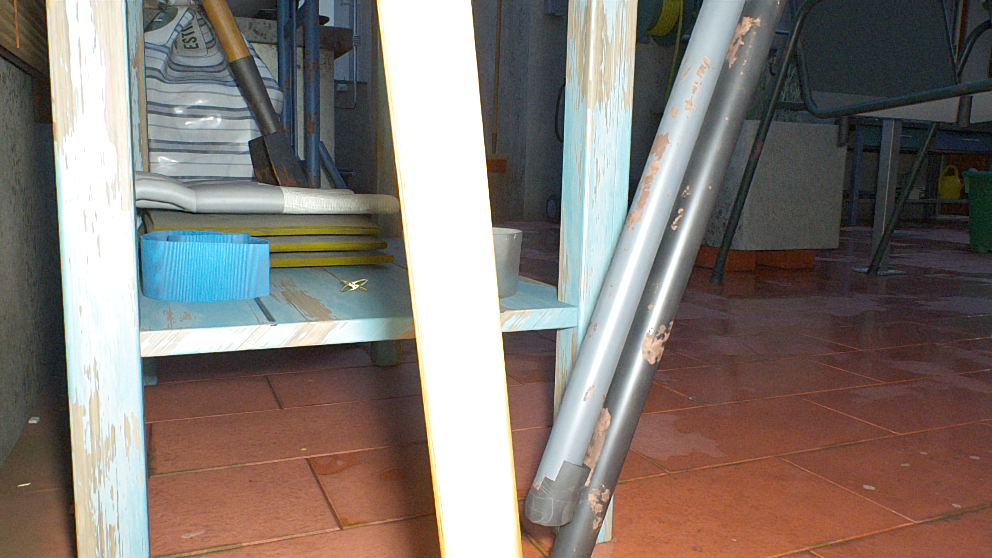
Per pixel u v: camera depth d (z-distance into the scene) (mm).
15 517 545
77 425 383
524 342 1149
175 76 1260
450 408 207
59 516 548
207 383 895
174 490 599
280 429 743
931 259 2528
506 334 1202
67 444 687
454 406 206
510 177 4171
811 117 4080
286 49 1587
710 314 1421
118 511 396
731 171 2003
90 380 382
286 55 1588
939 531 561
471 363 204
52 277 948
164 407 803
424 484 622
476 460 210
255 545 516
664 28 3873
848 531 557
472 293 202
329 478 629
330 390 879
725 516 577
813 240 2076
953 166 4781
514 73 4076
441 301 201
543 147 4021
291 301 492
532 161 4006
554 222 3846
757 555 519
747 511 586
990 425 810
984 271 2218
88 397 383
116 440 391
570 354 508
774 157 1980
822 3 1662
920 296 1709
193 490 600
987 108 1545
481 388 207
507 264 521
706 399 876
